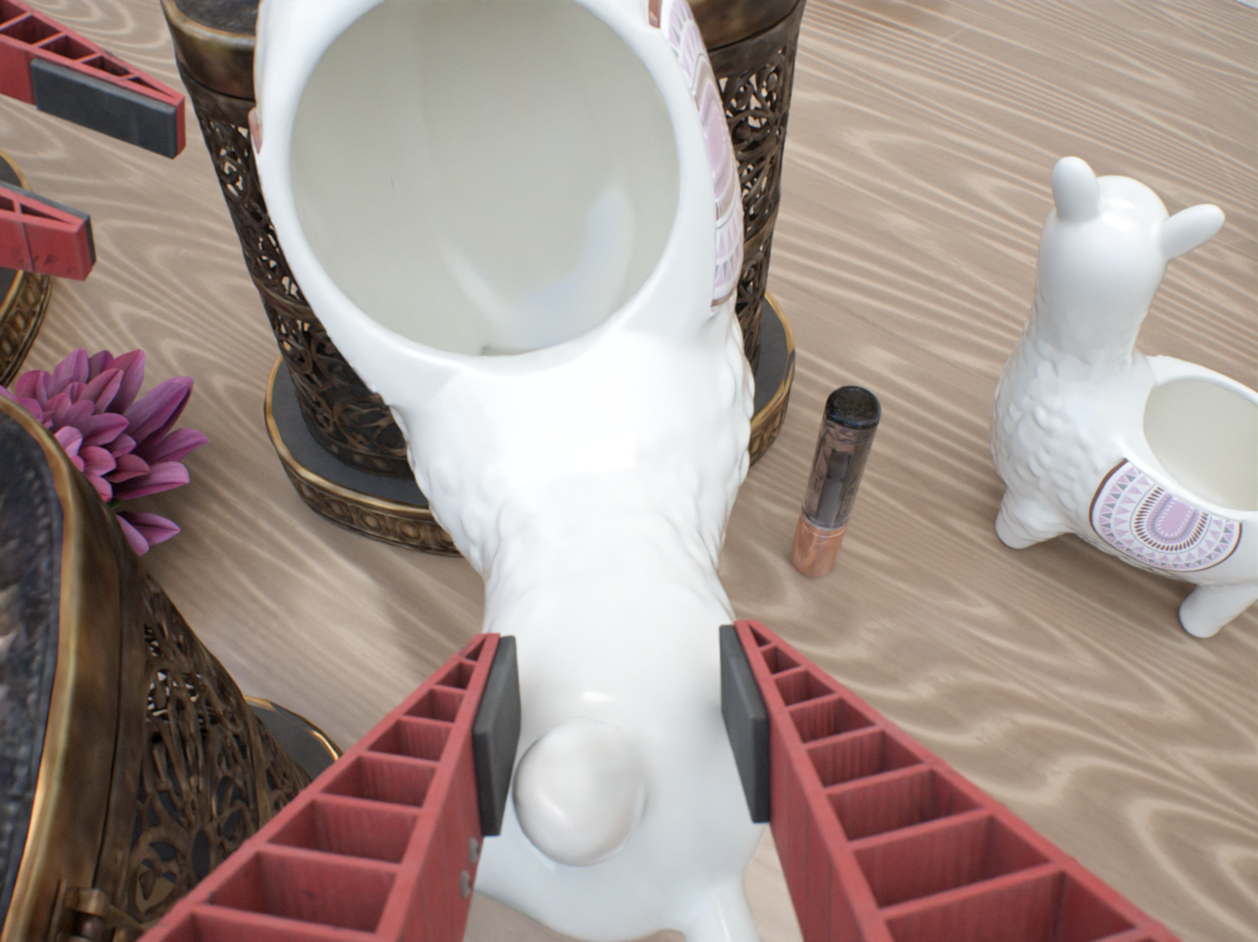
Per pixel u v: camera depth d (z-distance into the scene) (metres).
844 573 0.427
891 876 0.077
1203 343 0.500
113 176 0.578
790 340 0.454
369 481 0.414
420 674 0.403
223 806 0.223
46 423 0.408
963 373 0.487
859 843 0.077
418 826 0.083
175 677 0.209
